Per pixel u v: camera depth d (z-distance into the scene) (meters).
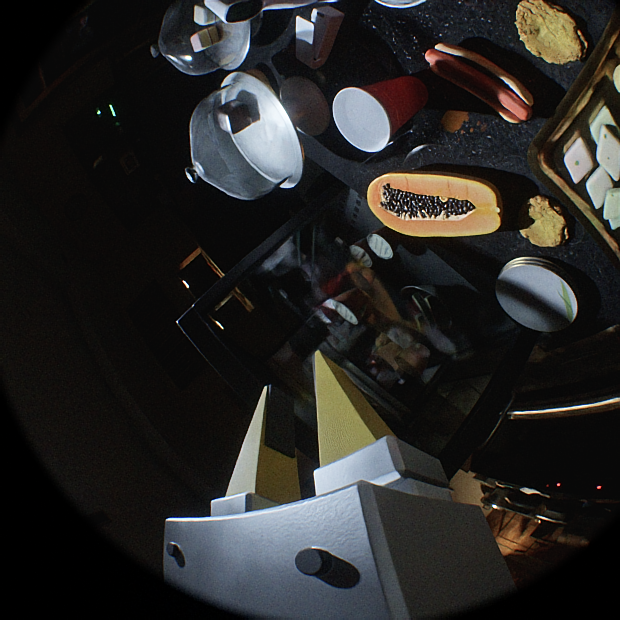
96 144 1.982
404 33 0.273
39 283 1.390
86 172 2.054
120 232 3.135
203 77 2.205
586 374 1.547
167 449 1.561
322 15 0.284
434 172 0.369
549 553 0.818
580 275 0.327
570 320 0.354
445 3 0.207
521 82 0.228
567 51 0.152
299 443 0.401
